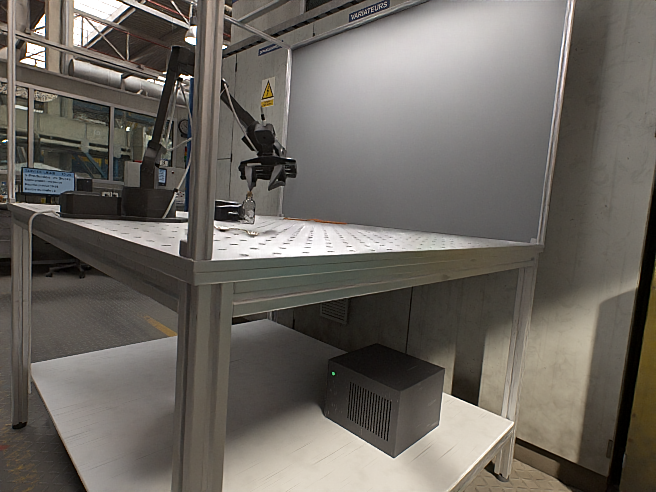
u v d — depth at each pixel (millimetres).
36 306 2953
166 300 458
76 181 4779
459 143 1505
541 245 1271
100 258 669
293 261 481
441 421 1289
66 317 2751
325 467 1015
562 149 1338
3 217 3735
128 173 5080
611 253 1246
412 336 1765
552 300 1366
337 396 1220
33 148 4446
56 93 4525
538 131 1308
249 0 3292
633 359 1492
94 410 1198
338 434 1169
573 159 1316
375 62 1787
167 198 976
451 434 1216
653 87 1169
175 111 5569
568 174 1327
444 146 1550
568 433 1337
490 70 1418
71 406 1210
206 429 442
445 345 1653
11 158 1367
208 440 446
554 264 1360
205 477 449
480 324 1546
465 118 1487
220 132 2896
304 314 2273
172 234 648
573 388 1325
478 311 1551
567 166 1329
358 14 1959
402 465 1047
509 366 1332
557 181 1350
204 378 421
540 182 1306
